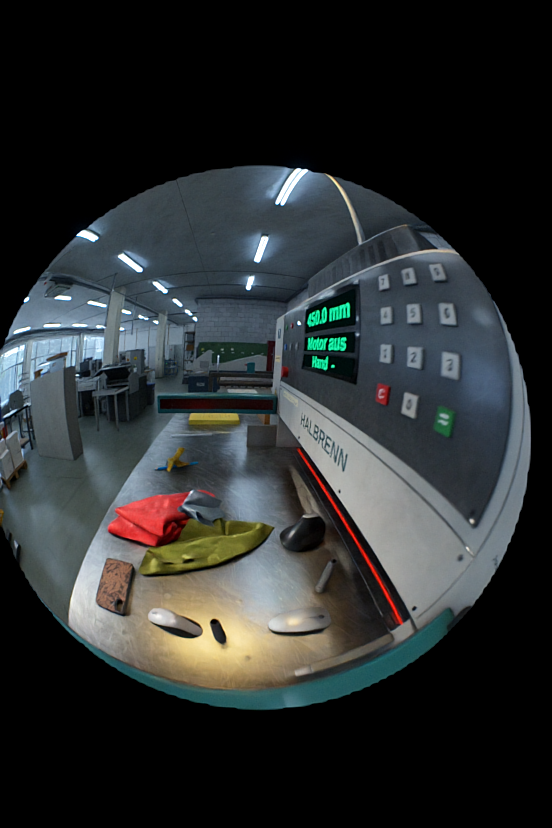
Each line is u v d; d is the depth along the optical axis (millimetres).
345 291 339
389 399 266
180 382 9905
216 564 416
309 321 554
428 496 189
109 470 2349
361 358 330
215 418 1340
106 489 1979
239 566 425
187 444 1021
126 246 2320
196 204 1496
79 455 2543
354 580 374
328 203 1346
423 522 189
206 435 1138
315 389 549
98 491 1911
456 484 142
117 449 2927
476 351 99
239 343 8772
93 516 1539
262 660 200
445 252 58
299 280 5874
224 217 2143
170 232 2380
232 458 920
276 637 254
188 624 247
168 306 9579
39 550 777
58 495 1609
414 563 183
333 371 437
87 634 110
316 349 522
